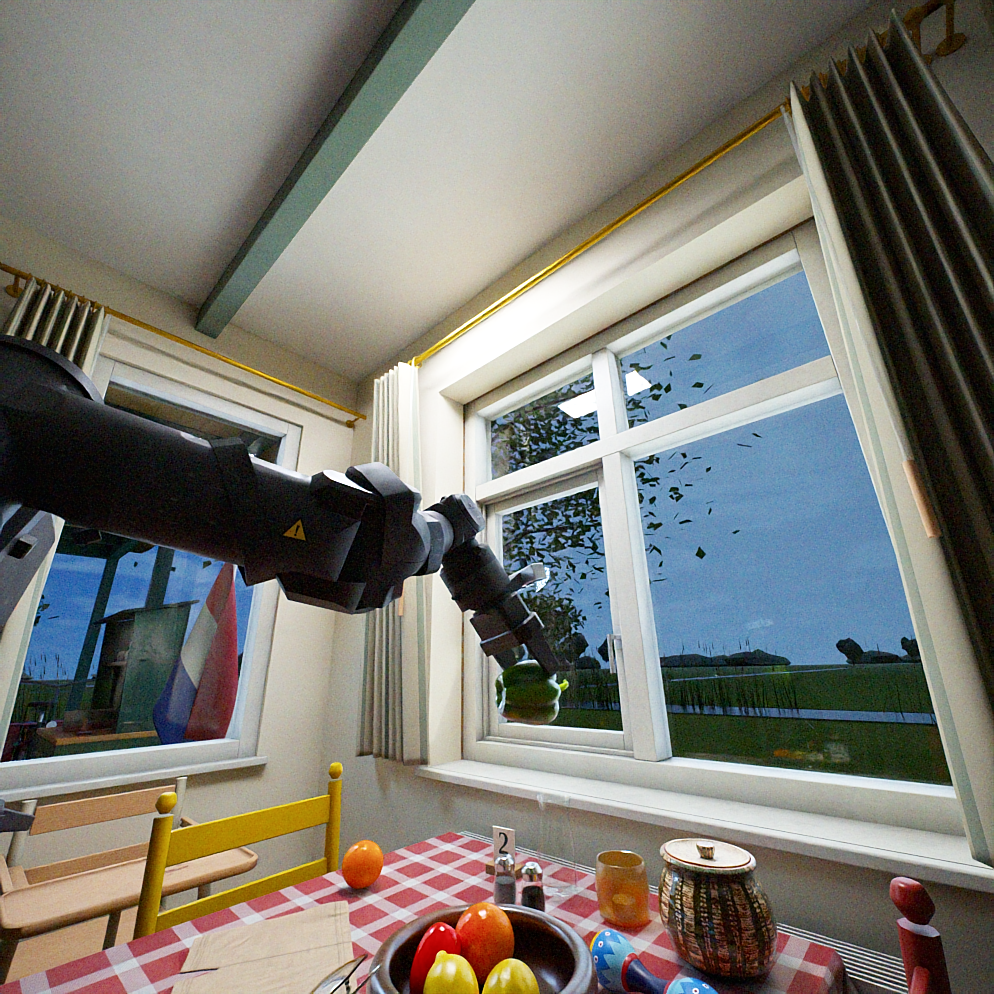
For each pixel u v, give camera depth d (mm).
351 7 1060
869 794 866
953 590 662
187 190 1452
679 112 1273
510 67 1171
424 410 1938
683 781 1081
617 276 1397
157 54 1133
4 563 384
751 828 837
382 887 868
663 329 1487
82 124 1273
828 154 946
